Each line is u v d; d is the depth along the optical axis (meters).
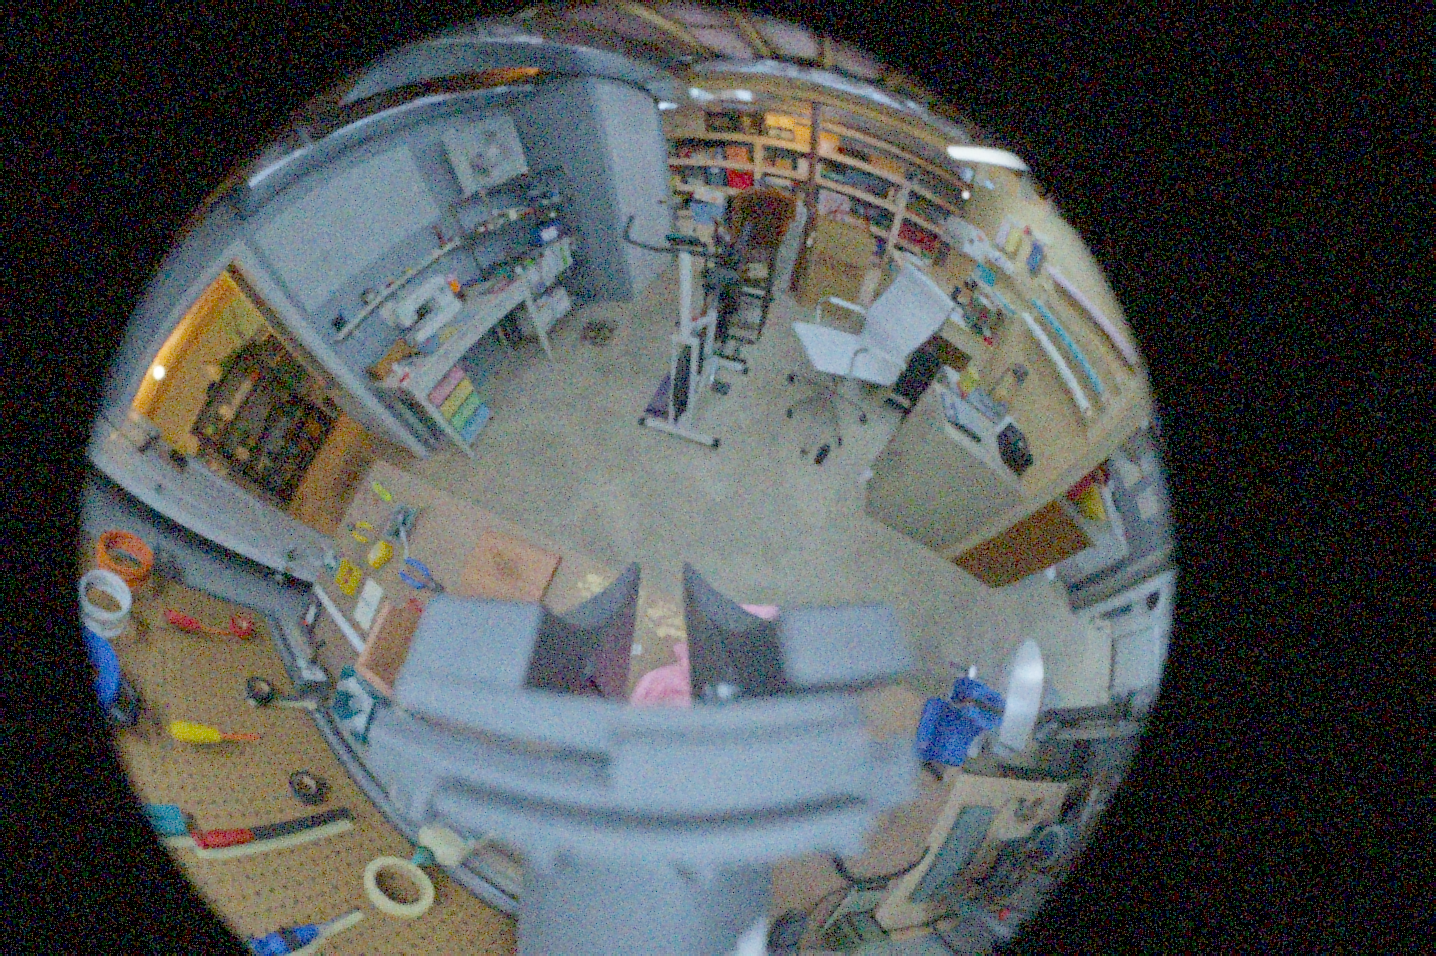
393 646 0.435
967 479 0.796
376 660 0.397
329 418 2.654
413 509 0.683
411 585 0.610
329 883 0.112
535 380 2.096
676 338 1.198
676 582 1.458
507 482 1.794
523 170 0.997
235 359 0.970
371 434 2.205
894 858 0.270
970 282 0.673
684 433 1.674
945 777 0.300
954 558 1.196
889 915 0.205
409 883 0.212
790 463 1.585
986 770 0.716
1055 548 0.536
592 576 0.571
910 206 1.281
